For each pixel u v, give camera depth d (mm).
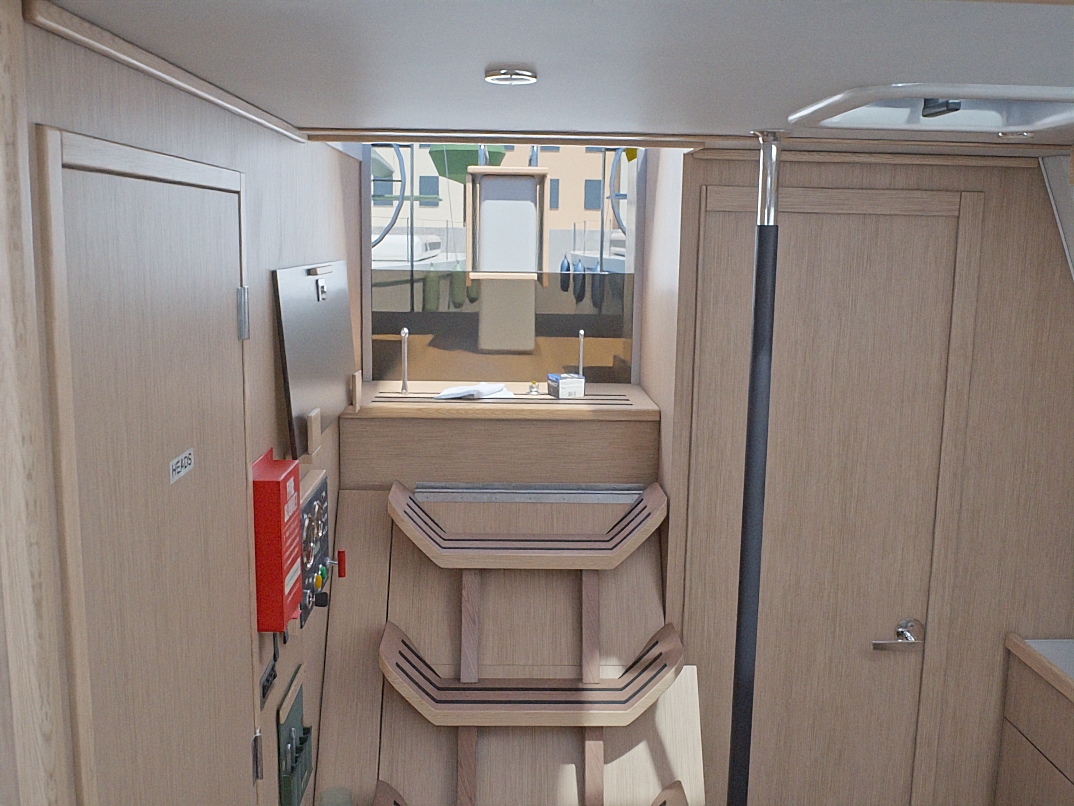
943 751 2378
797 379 2231
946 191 2167
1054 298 2217
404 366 2540
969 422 2255
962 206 2172
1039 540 2303
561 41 993
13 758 871
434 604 2306
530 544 2299
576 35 962
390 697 2216
